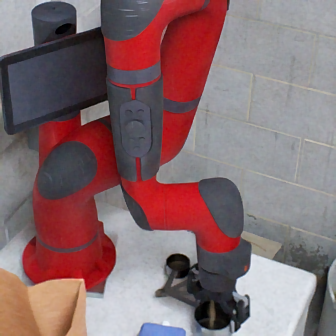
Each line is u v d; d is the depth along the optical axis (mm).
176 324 1472
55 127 1382
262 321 1484
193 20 1252
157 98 1178
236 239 1309
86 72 1375
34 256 1571
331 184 2566
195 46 1276
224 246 1301
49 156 1383
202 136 2728
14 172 1802
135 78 1144
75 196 1381
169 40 1304
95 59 1375
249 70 2508
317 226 2679
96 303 1515
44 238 1503
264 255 2601
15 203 1841
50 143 1402
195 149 2775
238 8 2416
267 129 2584
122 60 1131
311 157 2553
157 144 1220
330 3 2261
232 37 2476
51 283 1101
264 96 2525
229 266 1305
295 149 2568
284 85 2469
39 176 1395
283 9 2342
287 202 2690
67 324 1147
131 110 1167
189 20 1258
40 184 1390
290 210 2701
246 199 2771
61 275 1534
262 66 2475
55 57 1314
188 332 1455
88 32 1337
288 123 2531
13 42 1663
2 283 1132
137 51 1123
